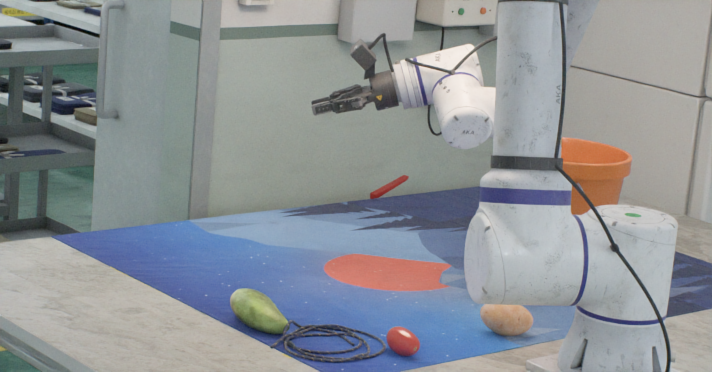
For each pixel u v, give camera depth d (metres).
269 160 4.331
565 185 2.959
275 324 3.150
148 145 4.335
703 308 3.571
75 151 5.931
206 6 4.086
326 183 4.474
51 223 6.212
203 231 3.819
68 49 5.613
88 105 8.227
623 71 4.665
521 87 2.948
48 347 3.029
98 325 3.143
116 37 4.401
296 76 4.326
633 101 4.649
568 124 4.830
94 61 5.689
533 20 2.943
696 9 4.465
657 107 4.589
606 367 2.999
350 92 3.515
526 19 2.945
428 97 3.502
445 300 3.472
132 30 4.344
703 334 3.402
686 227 4.239
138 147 4.369
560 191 2.949
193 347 3.071
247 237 3.802
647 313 2.997
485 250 2.936
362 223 4.004
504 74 2.968
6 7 10.338
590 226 2.983
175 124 4.206
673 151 4.562
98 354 2.993
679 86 4.528
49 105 6.144
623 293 2.983
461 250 3.849
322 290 3.466
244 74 4.217
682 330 3.416
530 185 2.928
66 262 3.507
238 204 4.298
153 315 3.226
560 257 2.941
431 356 3.130
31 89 8.409
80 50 5.644
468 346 3.203
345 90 3.549
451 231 4.003
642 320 2.997
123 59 4.385
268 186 4.348
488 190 2.965
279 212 4.037
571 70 4.804
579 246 2.953
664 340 3.052
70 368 2.977
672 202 4.579
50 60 5.578
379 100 3.506
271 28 4.239
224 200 4.265
